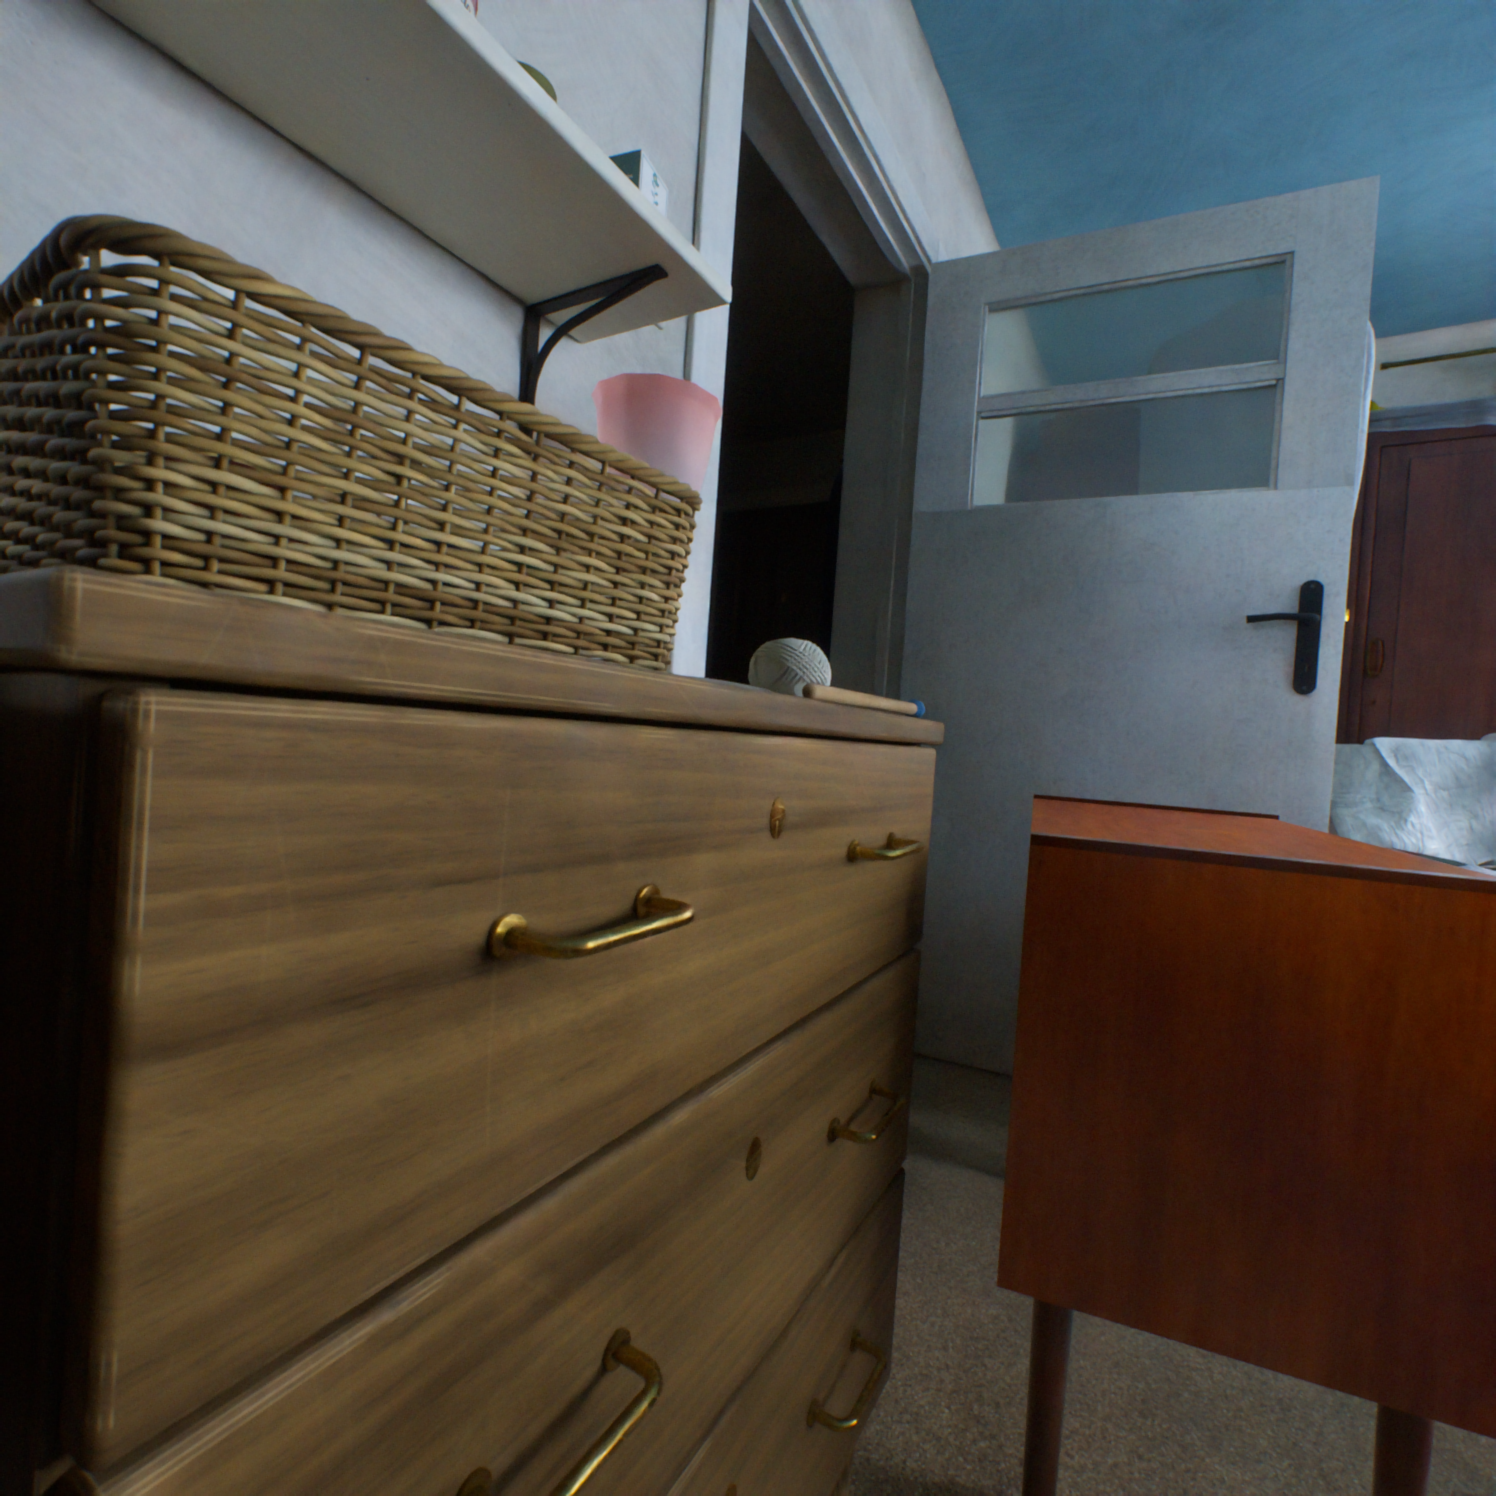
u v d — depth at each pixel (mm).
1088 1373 939
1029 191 2121
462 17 500
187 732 192
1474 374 2604
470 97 552
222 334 269
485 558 365
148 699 185
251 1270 215
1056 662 1748
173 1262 198
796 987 512
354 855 233
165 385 257
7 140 470
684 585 1086
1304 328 1559
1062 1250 669
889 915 666
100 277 248
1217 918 629
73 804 189
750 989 456
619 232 690
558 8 837
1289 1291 609
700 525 1111
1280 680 1568
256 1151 214
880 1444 825
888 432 1980
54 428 286
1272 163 1964
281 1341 224
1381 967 589
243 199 584
